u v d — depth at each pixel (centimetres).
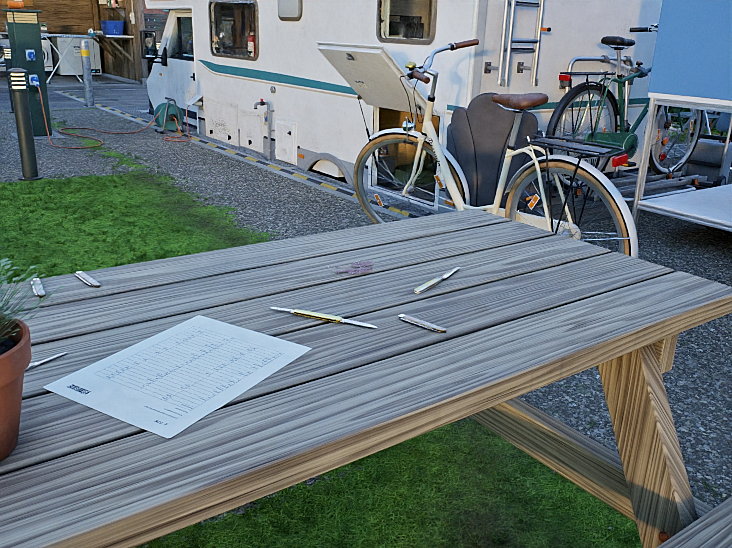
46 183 524.2
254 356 96.4
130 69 1401.5
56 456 73.5
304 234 418.8
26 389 85.8
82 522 63.4
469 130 378.6
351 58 446.3
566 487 192.7
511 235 159.0
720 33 373.5
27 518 63.6
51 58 1460.3
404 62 482.6
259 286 122.4
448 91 452.1
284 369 93.2
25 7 1459.3
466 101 439.5
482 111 368.7
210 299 115.9
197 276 126.2
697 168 587.7
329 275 129.1
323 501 183.5
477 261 140.0
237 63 686.8
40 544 60.5
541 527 176.7
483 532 174.2
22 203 459.5
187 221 437.4
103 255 368.8
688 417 230.8
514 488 191.5
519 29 446.3
